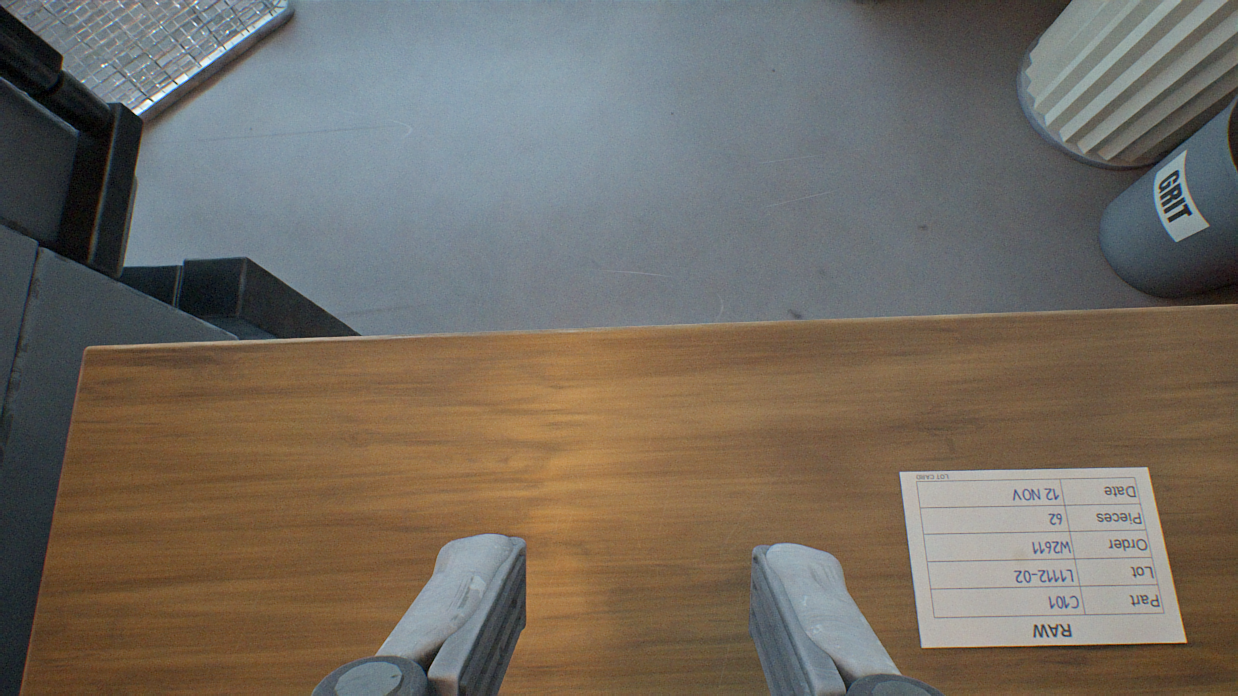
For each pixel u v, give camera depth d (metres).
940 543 0.259
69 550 0.259
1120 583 0.255
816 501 0.265
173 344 0.282
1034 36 1.295
